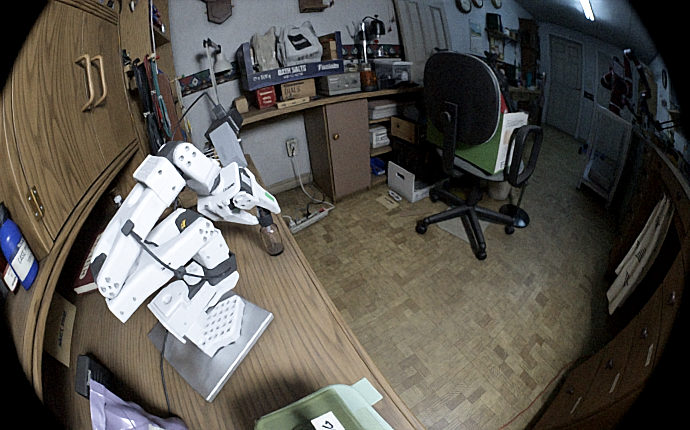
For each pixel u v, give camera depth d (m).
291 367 0.218
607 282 0.691
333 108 1.302
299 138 1.714
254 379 0.203
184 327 0.197
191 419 0.145
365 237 1.366
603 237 0.971
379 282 1.104
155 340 0.217
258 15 1.112
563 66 2.404
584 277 0.808
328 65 1.206
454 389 0.624
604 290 0.666
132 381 0.161
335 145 1.429
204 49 1.075
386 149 1.646
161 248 0.177
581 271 0.849
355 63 1.458
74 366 0.121
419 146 1.465
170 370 0.194
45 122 0.099
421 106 1.806
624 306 0.485
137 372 0.176
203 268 0.232
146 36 0.506
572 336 0.586
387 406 0.173
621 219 0.854
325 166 1.571
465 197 1.584
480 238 1.100
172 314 0.185
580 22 1.184
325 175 1.629
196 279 0.225
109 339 0.203
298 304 0.288
